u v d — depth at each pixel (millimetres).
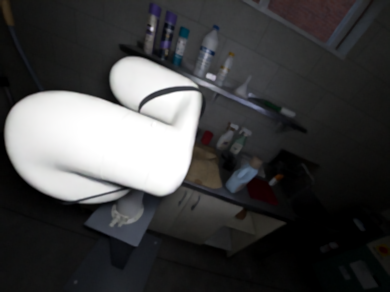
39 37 942
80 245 1023
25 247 897
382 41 733
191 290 1063
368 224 1295
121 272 988
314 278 1504
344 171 1276
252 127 1145
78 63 1019
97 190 175
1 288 729
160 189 134
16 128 103
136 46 899
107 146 115
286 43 810
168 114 201
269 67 892
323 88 917
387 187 1319
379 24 696
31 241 931
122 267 958
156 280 1035
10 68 1096
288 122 866
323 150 1181
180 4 770
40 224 1021
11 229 933
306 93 949
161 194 142
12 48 1003
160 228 1167
